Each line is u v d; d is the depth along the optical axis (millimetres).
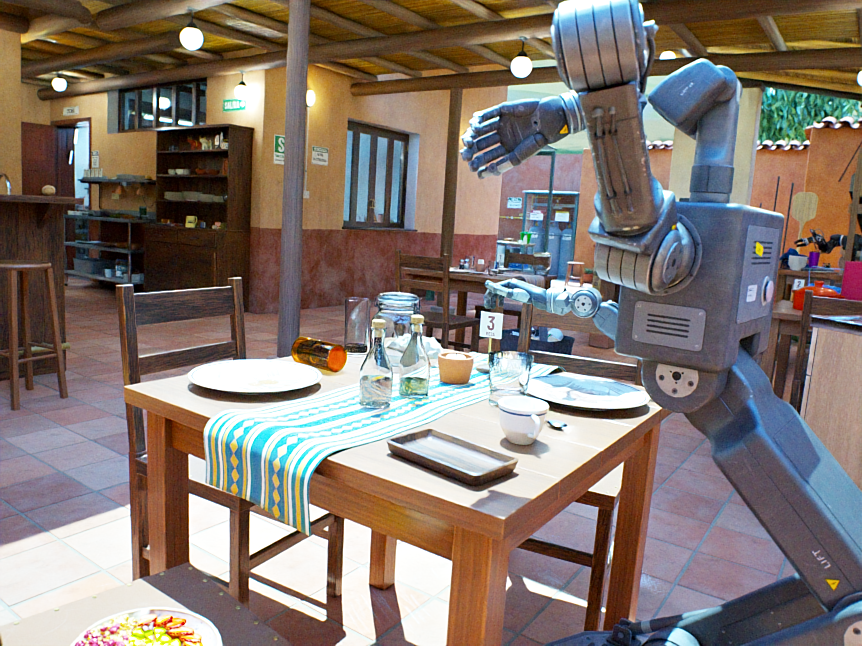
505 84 6636
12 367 3350
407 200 9177
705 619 1210
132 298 1678
